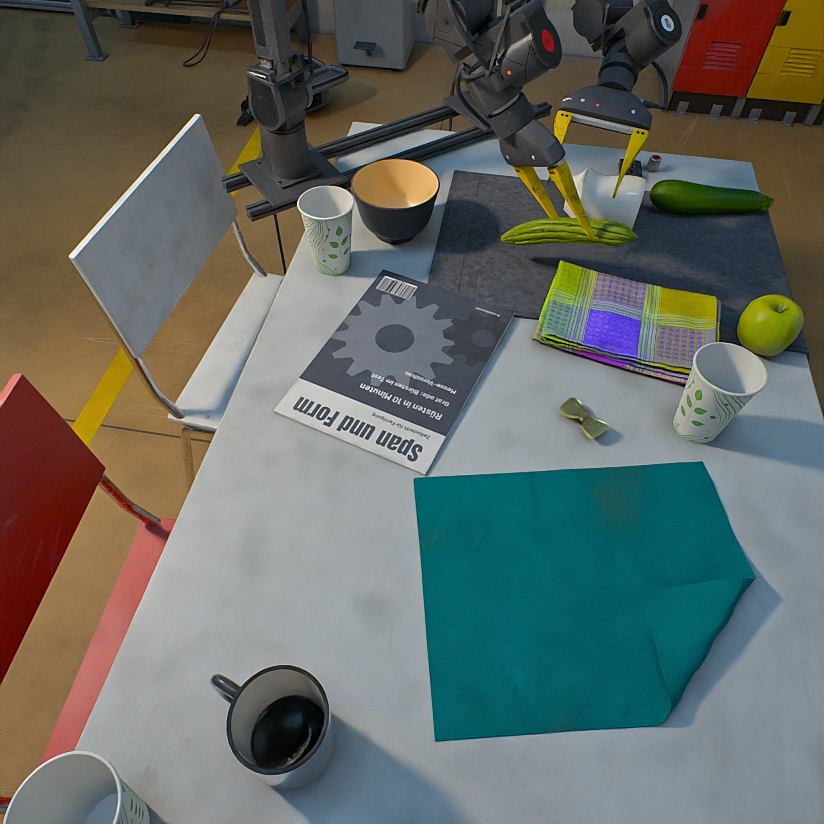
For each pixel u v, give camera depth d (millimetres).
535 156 802
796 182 2452
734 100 2702
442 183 1121
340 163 1155
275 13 882
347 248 942
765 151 2585
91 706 862
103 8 2984
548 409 816
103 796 541
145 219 1024
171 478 1607
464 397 818
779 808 551
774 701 605
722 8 2417
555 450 777
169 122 2661
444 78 2931
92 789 524
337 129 2645
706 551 697
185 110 2723
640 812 548
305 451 771
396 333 885
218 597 659
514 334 897
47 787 481
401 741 579
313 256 953
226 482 743
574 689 608
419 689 607
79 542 1497
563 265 946
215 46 3100
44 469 797
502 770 566
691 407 748
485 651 628
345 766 566
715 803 553
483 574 677
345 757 571
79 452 860
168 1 2834
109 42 3112
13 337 1897
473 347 870
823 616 655
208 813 544
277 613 650
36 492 784
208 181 1177
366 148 1187
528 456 771
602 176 987
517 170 898
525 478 751
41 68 2938
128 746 574
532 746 578
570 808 549
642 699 603
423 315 906
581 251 1004
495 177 1127
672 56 2729
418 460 760
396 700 601
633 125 942
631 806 551
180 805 547
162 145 2552
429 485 743
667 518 721
